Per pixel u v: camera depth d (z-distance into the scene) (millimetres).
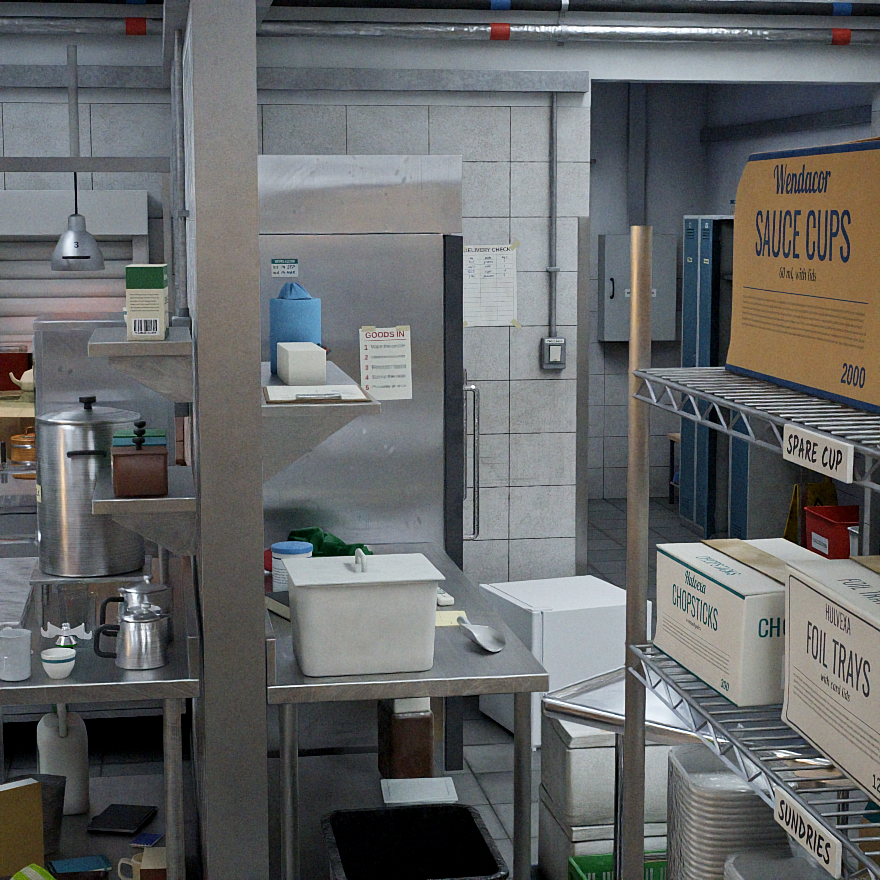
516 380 6420
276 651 3840
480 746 5932
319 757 5094
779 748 1616
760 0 6383
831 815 1437
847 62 6466
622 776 3512
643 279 1951
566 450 6486
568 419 6471
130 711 5715
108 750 5896
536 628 5827
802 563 1662
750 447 8875
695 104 10833
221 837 3577
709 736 2906
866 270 1525
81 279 6063
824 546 7774
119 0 5969
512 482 6468
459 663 3735
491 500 6464
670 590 1926
